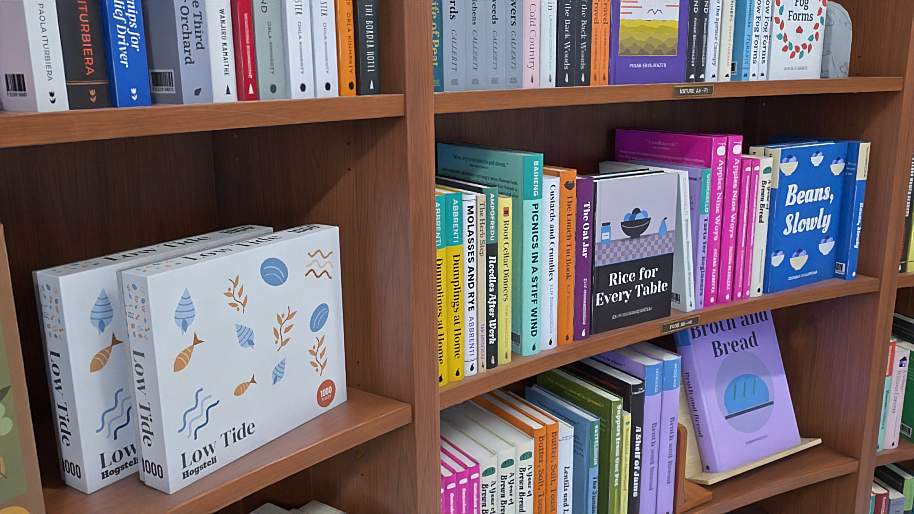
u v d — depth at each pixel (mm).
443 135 1366
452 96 970
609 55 1164
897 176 1506
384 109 901
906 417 1727
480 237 1061
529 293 1148
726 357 1607
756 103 1734
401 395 1016
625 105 1574
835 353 1656
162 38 735
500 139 1431
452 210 1024
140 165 1038
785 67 1363
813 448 1698
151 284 752
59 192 954
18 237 920
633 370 1369
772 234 1435
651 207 1268
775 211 1425
